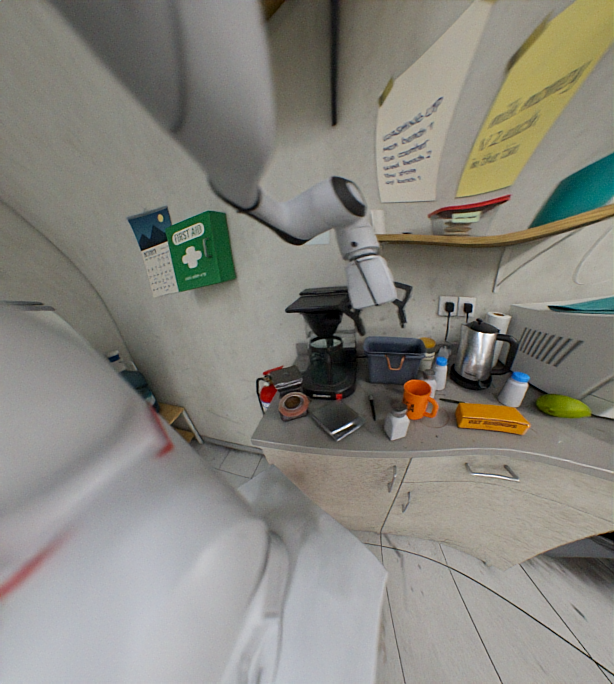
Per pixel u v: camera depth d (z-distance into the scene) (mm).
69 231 951
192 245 726
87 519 116
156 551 93
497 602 712
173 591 85
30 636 92
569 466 368
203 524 105
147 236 858
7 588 112
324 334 616
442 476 513
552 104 476
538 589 745
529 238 430
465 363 603
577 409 418
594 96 474
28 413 76
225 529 106
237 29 119
